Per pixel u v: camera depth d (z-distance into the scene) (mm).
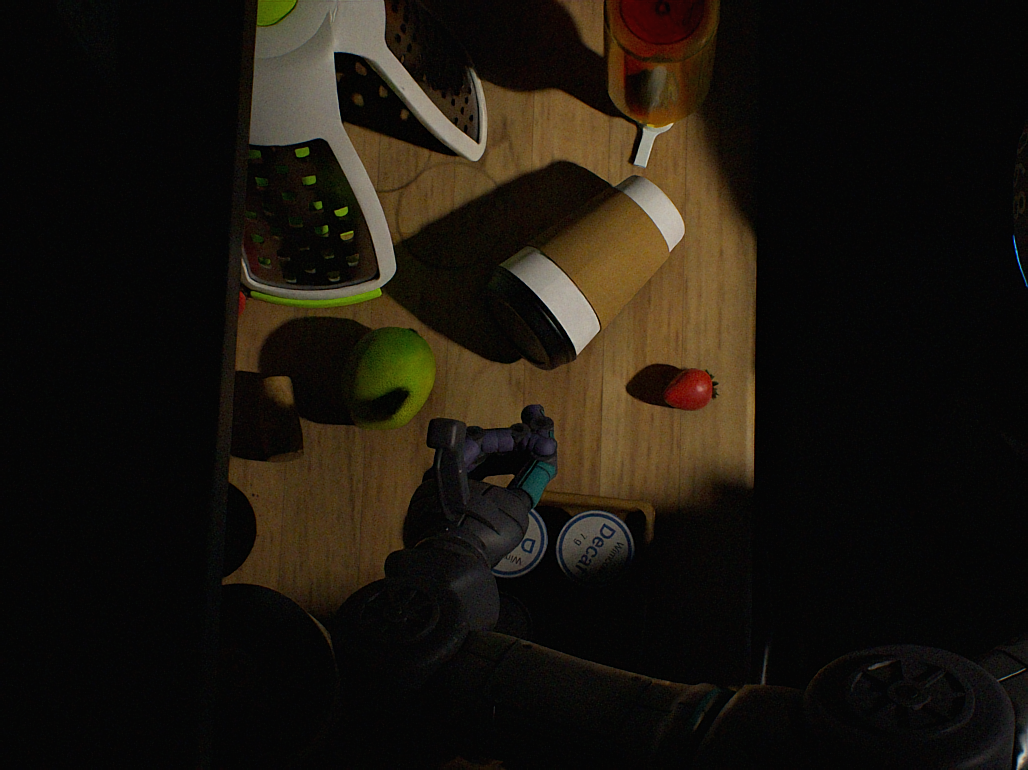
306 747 1106
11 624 589
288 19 1034
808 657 1939
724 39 1236
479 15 1245
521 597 1173
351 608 956
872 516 1819
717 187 1219
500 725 916
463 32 1243
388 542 1187
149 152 614
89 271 608
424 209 1224
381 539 1188
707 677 1166
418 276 1216
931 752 838
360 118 1236
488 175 1225
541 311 1143
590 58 1237
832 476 1827
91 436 598
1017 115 2154
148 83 618
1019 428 1473
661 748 878
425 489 1036
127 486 595
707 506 1184
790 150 2157
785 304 2126
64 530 594
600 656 1165
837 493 1824
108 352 603
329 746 1167
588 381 1200
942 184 2144
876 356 1845
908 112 1314
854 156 2153
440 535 1006
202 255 607
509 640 942
